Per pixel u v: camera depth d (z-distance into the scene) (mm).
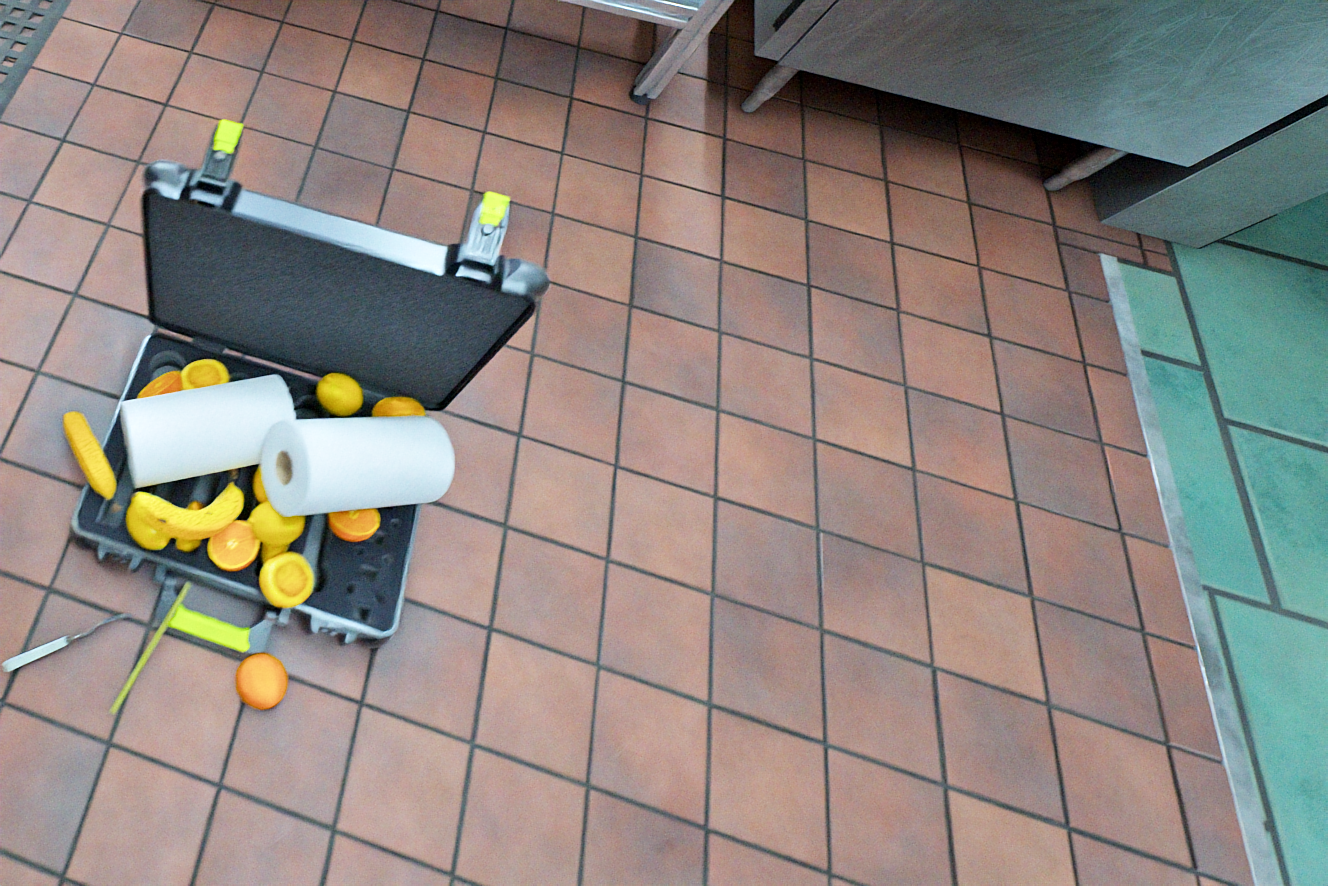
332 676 1014
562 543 1108
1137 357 1278
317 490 884
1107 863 948
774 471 1166
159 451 962
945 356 1267
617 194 1397
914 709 1021
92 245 1307
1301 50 1083
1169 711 1031
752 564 1100
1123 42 1146
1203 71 1145
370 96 1484
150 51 1518
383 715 995
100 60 1502
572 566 1090
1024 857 948
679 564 1097
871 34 1254
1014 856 948
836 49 1293
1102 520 1149
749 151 1454
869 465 1175
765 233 1368
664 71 1431
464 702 1005
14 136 1408
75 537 1055
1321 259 1386
